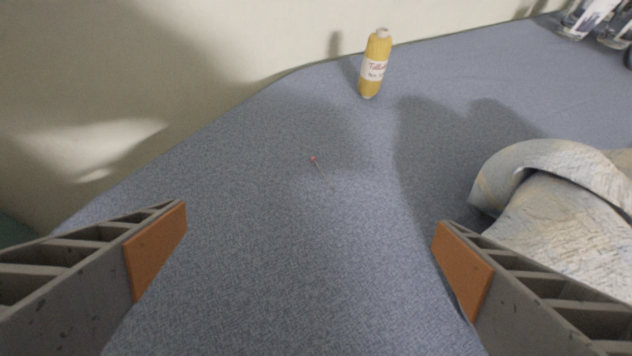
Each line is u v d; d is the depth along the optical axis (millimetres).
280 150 178
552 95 258
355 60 268
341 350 108
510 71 283
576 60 316
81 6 164
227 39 223
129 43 190
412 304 122
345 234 142
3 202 221
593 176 107
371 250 137
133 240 66
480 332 71
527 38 348
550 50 329
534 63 301
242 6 211
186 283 119
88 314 55
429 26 341
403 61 276
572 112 241
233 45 229
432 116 218
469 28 388
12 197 222
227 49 229
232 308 114
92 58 185
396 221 150
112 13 174
